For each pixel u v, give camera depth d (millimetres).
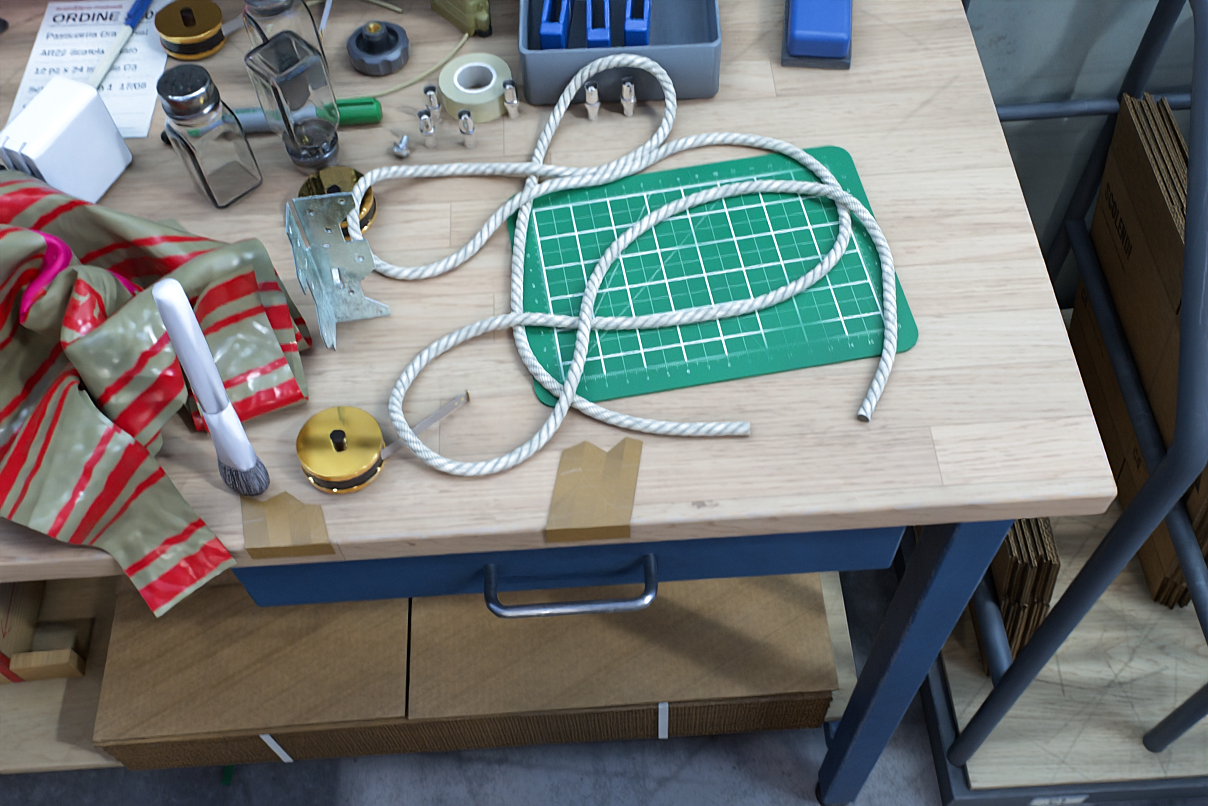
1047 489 672
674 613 1269
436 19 905
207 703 1242
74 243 732
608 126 838
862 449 690
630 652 1248
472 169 810
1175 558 1383
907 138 820
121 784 1502
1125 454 1517
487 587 803
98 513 639
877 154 813
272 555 680
